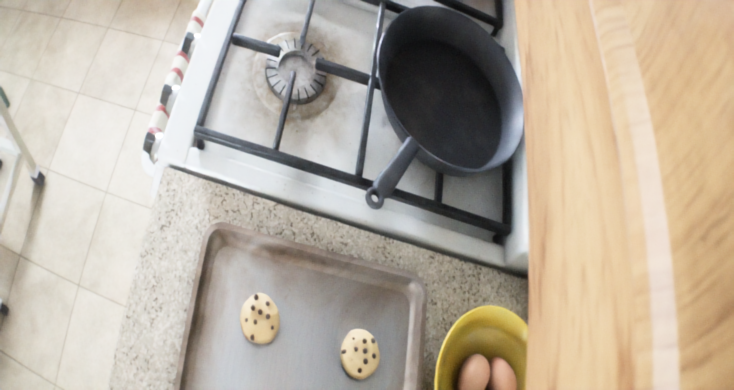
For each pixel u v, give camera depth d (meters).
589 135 0.131
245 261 0.596
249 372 0.545
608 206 0.115
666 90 0.101
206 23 0.748
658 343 0.087
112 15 1.829
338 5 0.840
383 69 0.722
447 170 0.662
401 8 0.811
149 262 0.585
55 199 1.475
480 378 0.571
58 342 1.297
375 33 0.782
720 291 0.070
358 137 0.738
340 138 0.731
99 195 1.524
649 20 0.111
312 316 0.588
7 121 1.164
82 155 1.563
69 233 1.444
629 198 0.107
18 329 1.267
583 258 0.124
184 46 0.808
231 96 0.720
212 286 0.575
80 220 1.472
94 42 1.759
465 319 0.595
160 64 1.781
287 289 0.594
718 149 0.076
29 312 1.301
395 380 0.577
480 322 0.613
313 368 0.563
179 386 0.502
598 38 0.132
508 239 0.695
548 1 0.174
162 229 0.606
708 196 0.079
